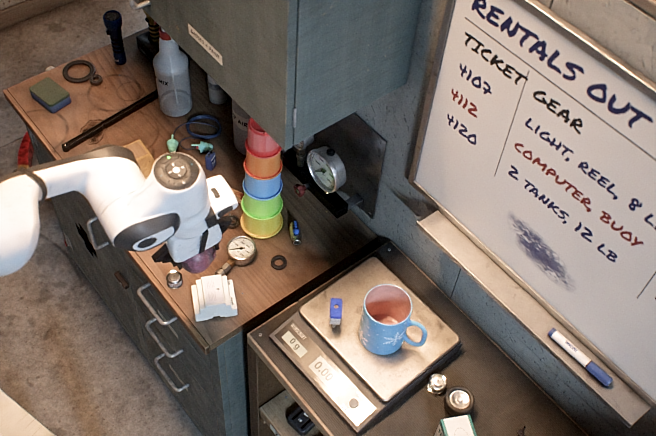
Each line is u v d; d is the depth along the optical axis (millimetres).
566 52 1163
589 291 1382
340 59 1338
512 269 1533
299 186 1862
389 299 1637
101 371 2653
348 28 1295
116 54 2214
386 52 1415
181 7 1471
